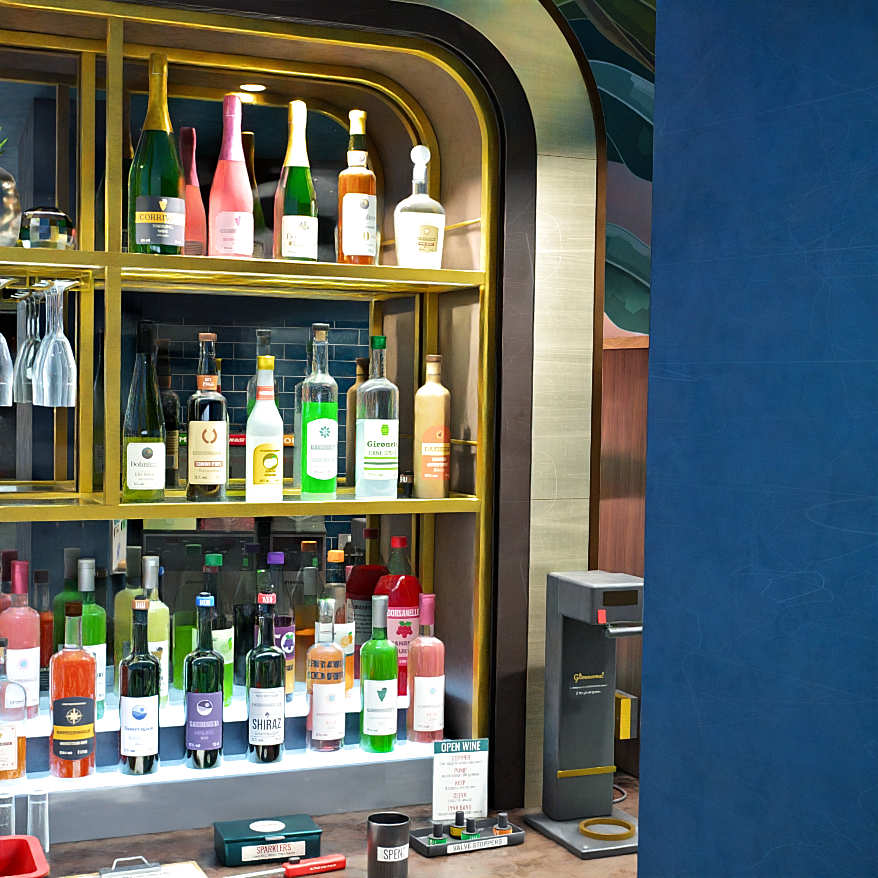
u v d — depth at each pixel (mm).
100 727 2656
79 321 2725
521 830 2555
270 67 2834
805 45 917
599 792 2654
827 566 899
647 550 1076
